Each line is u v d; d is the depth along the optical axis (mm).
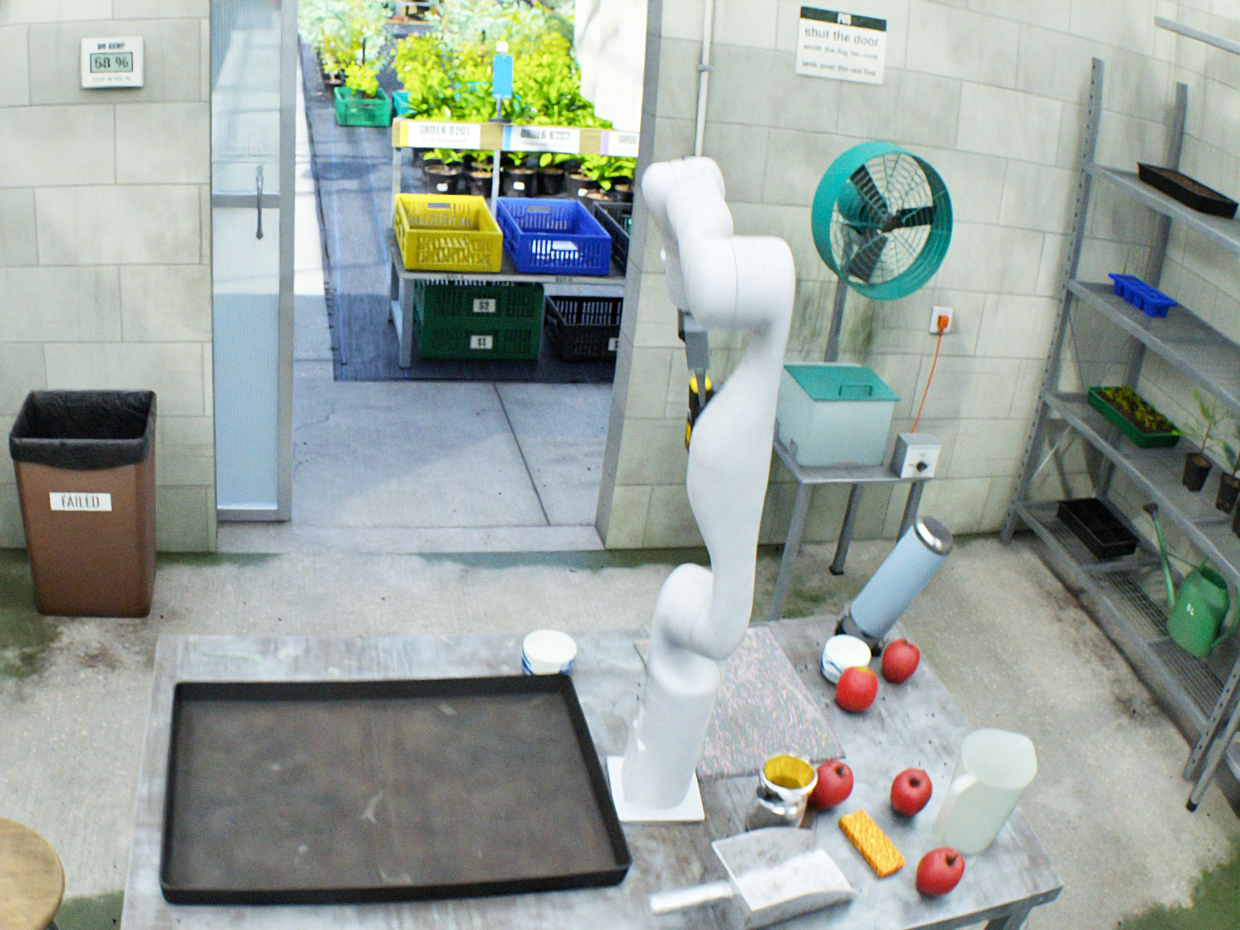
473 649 1764
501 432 4366
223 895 1274
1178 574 2979
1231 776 2293
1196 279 2915
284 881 1325
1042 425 3360
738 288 1078
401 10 17400
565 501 3896
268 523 3758
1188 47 2790
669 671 1345
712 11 2919
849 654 1679
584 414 4516
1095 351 3350
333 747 1554
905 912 1199
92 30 2939
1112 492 3456
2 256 3195
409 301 4774
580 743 1542
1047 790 2424
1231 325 2728
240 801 1454
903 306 3283
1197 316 2906
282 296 3432
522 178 7362
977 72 2959
